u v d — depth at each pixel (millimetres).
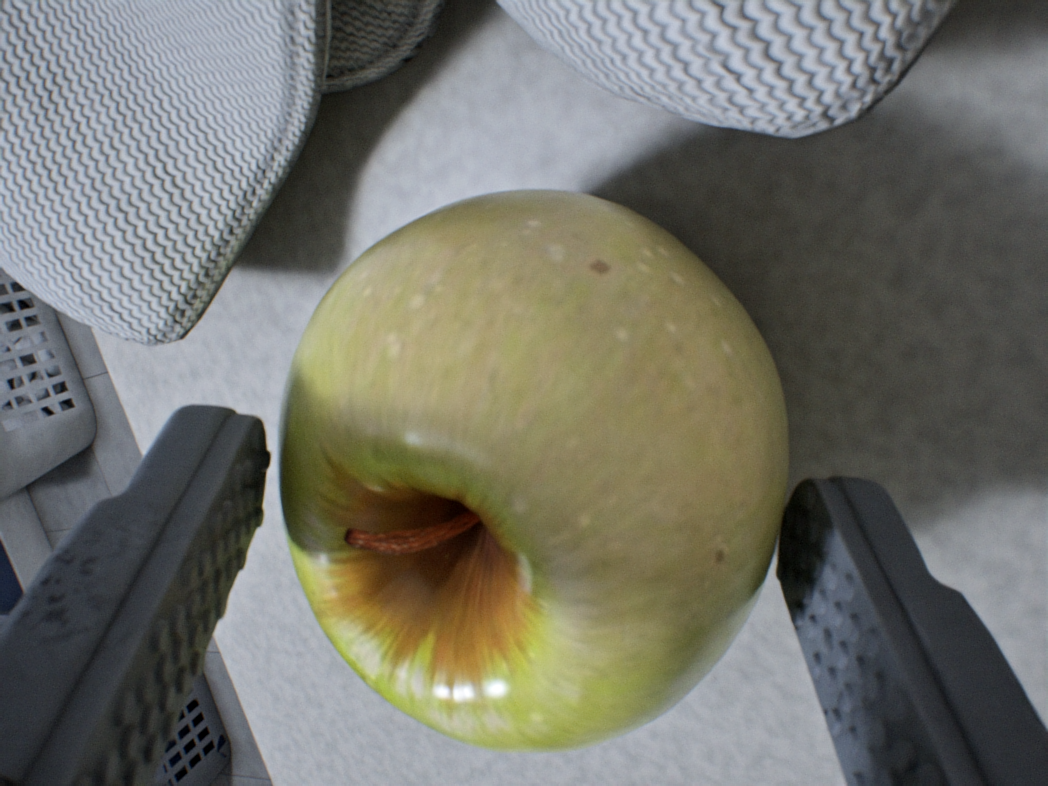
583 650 98
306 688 242
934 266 133
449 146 167
